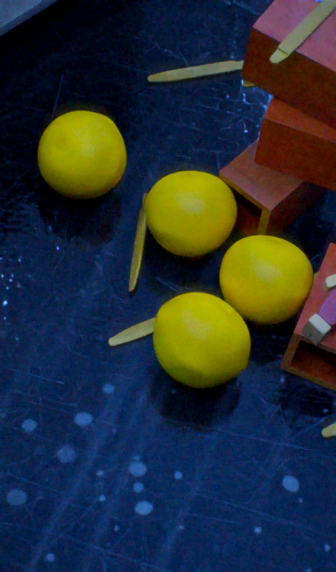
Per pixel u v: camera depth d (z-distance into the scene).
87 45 1.462
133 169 1.366
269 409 1.215
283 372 1.239
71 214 1.325
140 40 1.474
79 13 1.490
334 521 1.156
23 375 1.213
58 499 1.145
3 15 1.401
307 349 1.242
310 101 1.227
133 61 1.455
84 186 1.279
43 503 1.141
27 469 1.159
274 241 1.231
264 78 1.240
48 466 1.162
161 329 1.171
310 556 1.135
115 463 1.169
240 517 1.150
